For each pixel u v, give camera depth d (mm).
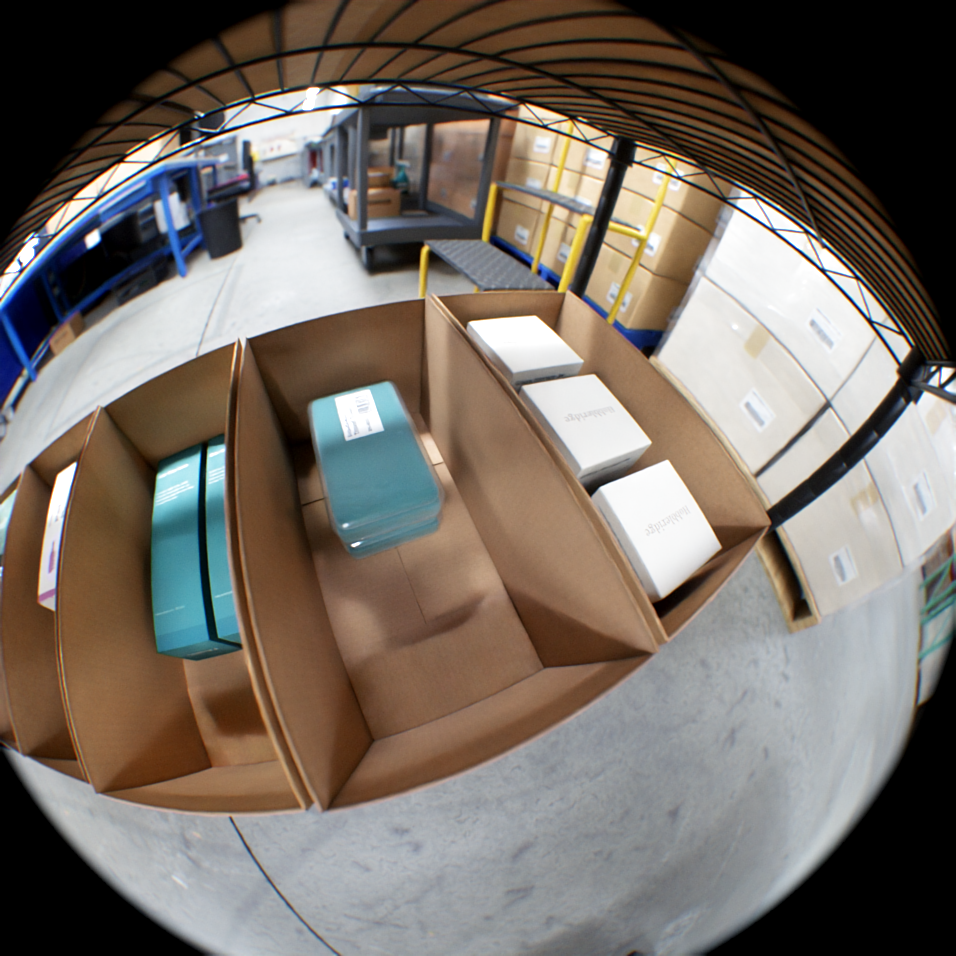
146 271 1272
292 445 457
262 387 331
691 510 275
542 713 174
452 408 379
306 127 3972
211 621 257
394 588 377
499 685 327
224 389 324
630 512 264
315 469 443
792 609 570
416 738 238
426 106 140
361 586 373
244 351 267
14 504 122
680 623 183
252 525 198
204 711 254
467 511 441
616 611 198
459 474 430
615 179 242
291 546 291
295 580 264
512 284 708
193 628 239
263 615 165
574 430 306
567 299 417
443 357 355
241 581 169
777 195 72
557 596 274
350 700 277
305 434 451
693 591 242
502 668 337
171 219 899
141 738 140
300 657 198
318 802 105
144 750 133
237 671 295
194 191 1104
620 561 198
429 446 485
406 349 404
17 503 130
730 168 93
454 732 218
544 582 291
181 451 341
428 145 1122
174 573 262
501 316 417
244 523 184
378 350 387
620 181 242
